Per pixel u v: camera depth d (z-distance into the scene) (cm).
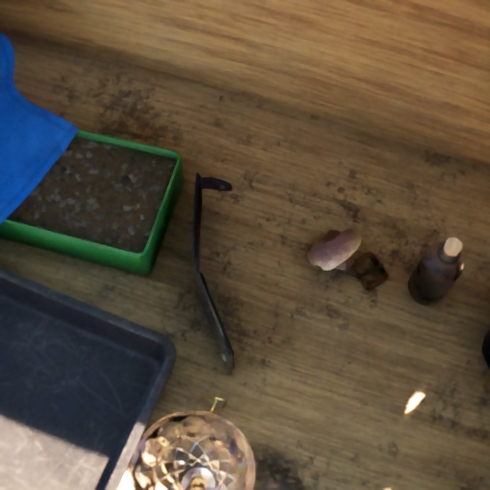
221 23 70.2
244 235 71.9
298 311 68.4
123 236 66.9
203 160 75.8
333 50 68.4
